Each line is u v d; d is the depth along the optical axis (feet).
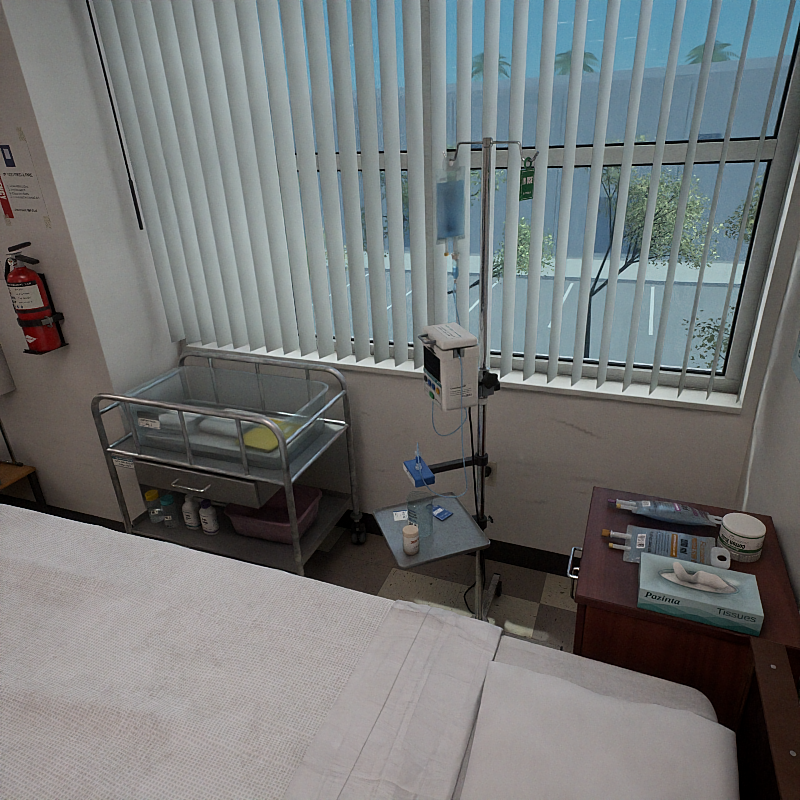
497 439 7.415
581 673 3.874
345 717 3.611
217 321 7.943
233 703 3.748
